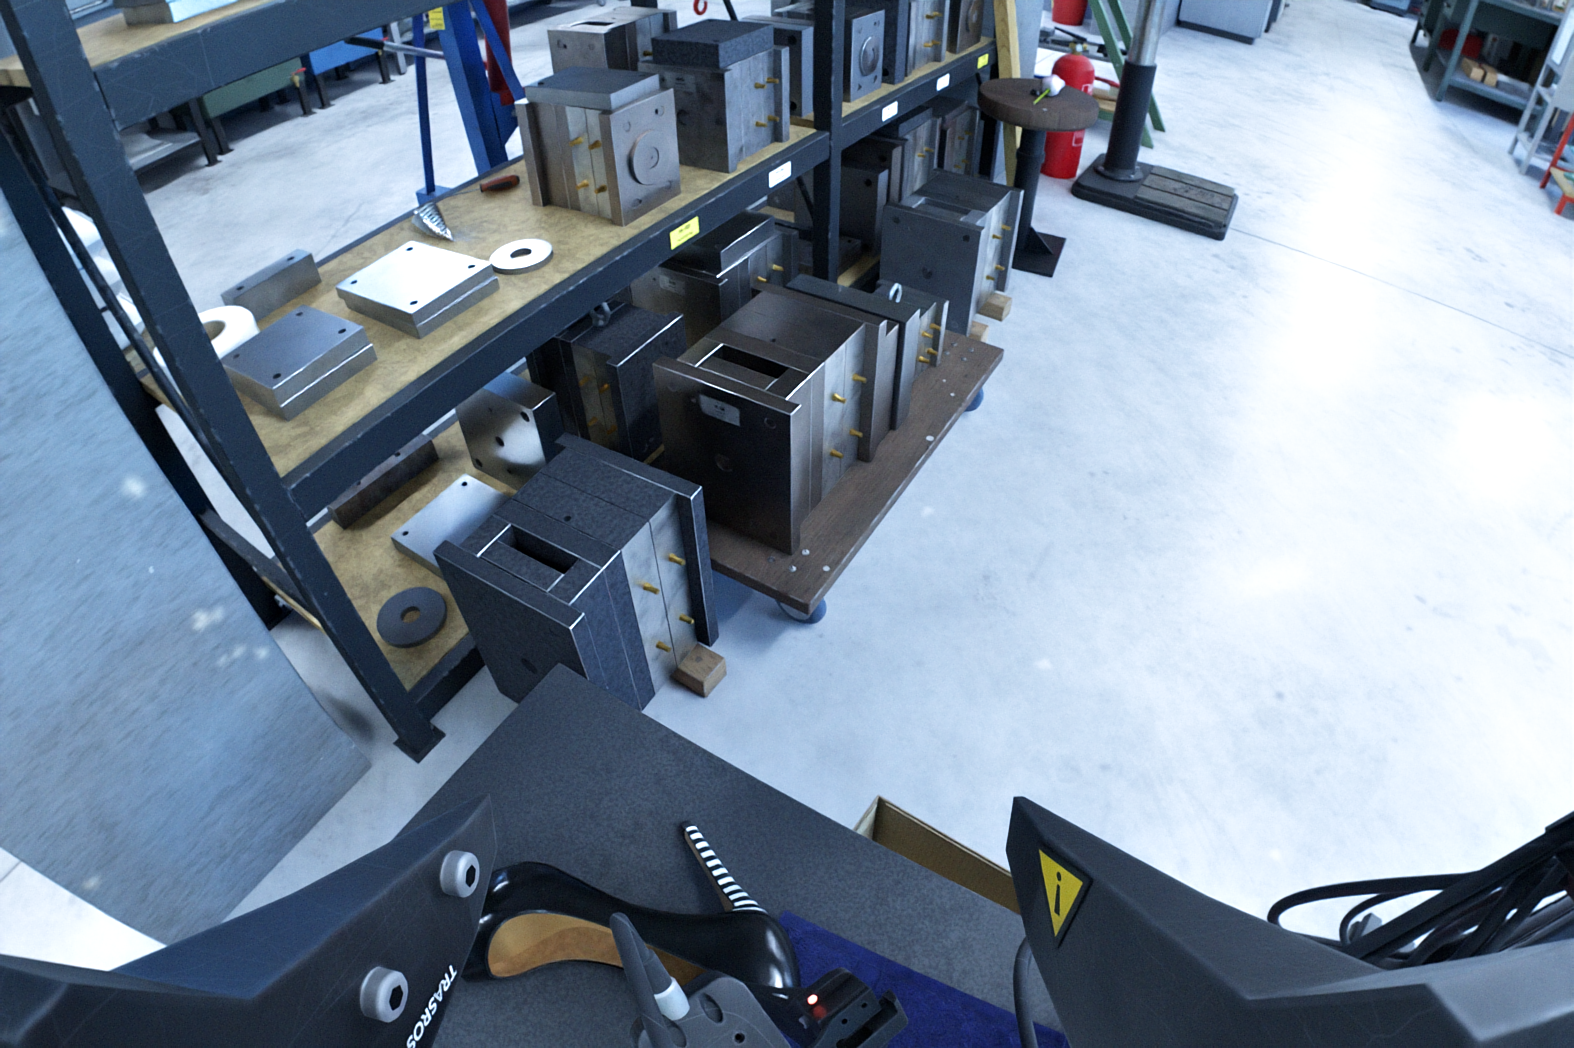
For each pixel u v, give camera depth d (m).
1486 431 1.846
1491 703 1.270
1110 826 1.169
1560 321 2.310
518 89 1.939
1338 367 2.030
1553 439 1.829
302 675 1.367
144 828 0.875
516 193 1.439
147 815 0.875
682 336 1.557
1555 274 2.587
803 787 1.234
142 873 0.887
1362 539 1.575
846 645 1.421
